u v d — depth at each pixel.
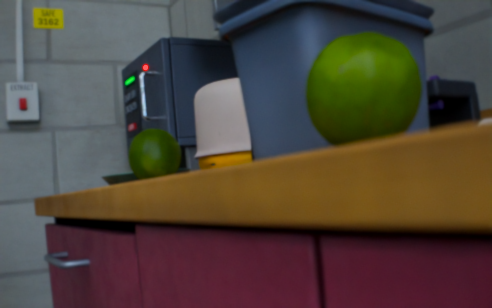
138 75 1.426
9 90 1.508
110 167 1.698
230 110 0.706
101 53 1.718
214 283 0.347
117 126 1.726
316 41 0.384
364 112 0.282
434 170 0.169
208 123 0.722
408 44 0.467
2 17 1.558
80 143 1.654
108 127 1.710
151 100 1.347
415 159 0.176
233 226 0.339
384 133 0.292
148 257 0.457
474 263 0.172
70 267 0.645
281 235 0.275
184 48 1.298
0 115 1.532
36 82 1.599
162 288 0.432
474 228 0.157
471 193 0.156
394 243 0.205
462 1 0.821
